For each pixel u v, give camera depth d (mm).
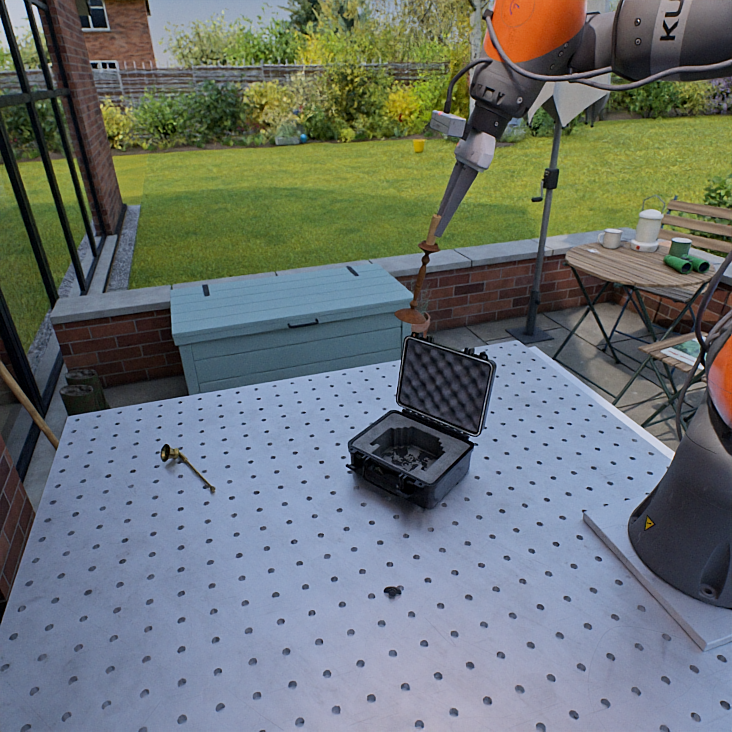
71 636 820
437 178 8897
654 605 845
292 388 1451
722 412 723
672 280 2250
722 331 754
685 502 831
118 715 717
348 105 13822
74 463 1189
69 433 1290
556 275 3627
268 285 2739
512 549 949
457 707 716
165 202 7692
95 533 1004
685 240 2506
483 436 1243
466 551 948
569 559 927
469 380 1108
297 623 831
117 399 2856
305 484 1112
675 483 851
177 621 840
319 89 13915
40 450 2447
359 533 990
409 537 979
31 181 3690
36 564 943
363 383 1466
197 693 740
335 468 1154
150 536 995
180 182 9160
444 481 1039
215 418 1332
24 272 3103
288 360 2520
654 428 2521
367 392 1424
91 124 5678
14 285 2895
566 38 736
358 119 13813
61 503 1077
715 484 788
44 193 3875
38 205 3658
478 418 1108
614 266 2423
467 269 3377
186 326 2313
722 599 814
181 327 2305
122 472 1158
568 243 3596
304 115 13620
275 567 926
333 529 1000
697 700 717
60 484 1129
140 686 750
